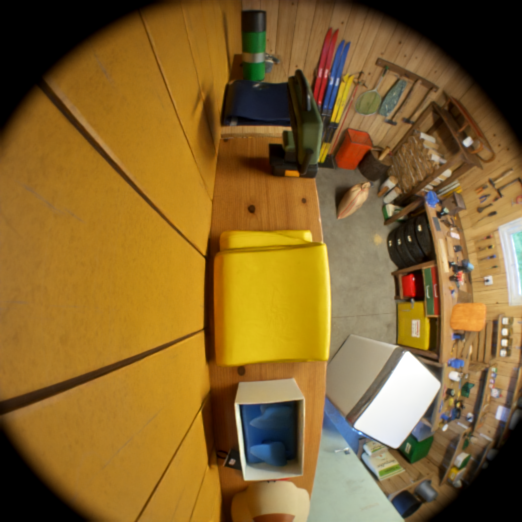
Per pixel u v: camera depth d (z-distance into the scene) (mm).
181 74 166
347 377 1580
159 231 191
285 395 308
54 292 66
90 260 94
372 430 1070
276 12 601
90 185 86
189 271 295
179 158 224
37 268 55
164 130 168
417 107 1275
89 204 88
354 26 608
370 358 1480
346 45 825
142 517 68
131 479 84
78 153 69
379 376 1220
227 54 422
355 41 763
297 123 243
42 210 54
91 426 71
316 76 1246
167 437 163
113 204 112
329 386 1721
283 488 316
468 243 1396
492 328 1041
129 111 101
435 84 861
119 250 125
